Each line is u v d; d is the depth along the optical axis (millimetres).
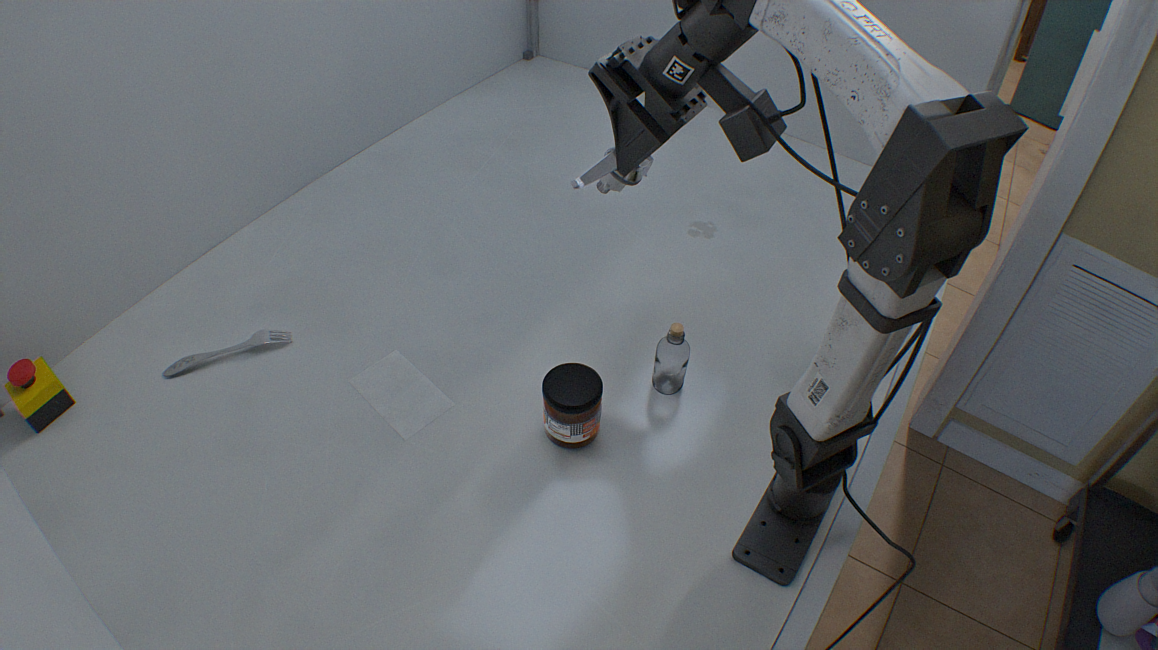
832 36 426
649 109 701
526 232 1021
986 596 1311
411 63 1194
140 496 674
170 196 882
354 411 776
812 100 1185
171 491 683
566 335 872
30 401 697
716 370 834
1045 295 1223
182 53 799
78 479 682
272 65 939
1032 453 1468
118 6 688
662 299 923
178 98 826
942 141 348
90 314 834
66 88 677
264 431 750
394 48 1140
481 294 923
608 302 916
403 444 746
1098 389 1254
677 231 1030
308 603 606
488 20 1319
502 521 683
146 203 851
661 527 681
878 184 408
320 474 713
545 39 1454
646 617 611
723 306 915
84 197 760
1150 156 945
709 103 1321
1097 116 962
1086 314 1186
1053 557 1366
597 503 700
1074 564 1163
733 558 655
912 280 423
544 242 1004
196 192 919
